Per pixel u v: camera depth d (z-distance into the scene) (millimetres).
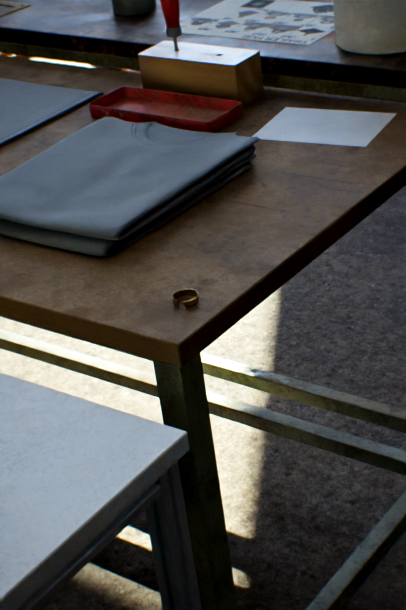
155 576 2136
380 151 1650
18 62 2207
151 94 1927
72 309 1356
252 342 2795
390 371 2620
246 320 2888
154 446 1199
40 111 1945
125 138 1717
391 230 3217
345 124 1752
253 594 2068
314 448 2408
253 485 2327
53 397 1301
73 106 1944
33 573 1061
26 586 1057
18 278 1440
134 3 2196
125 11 2206
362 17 1827
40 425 1257
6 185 1604
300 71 1886
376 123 1740
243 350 2768
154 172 1590
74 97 1986
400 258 3072
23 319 1401
